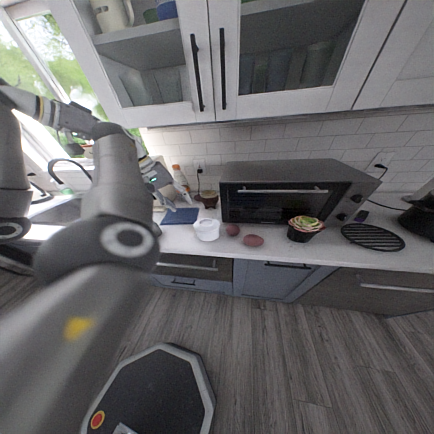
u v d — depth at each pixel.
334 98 0.387
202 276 0.865
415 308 0.778
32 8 0.593
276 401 0.734
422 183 0.796
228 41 0.339
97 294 0.090
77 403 0.067
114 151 0.226
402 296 0.686
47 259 0.102
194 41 0.324
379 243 0.527
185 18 0.323
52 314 0.075
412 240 0.542
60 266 0.101
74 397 0.067
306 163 0.648
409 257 0.482
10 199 0.275
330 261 0.493
